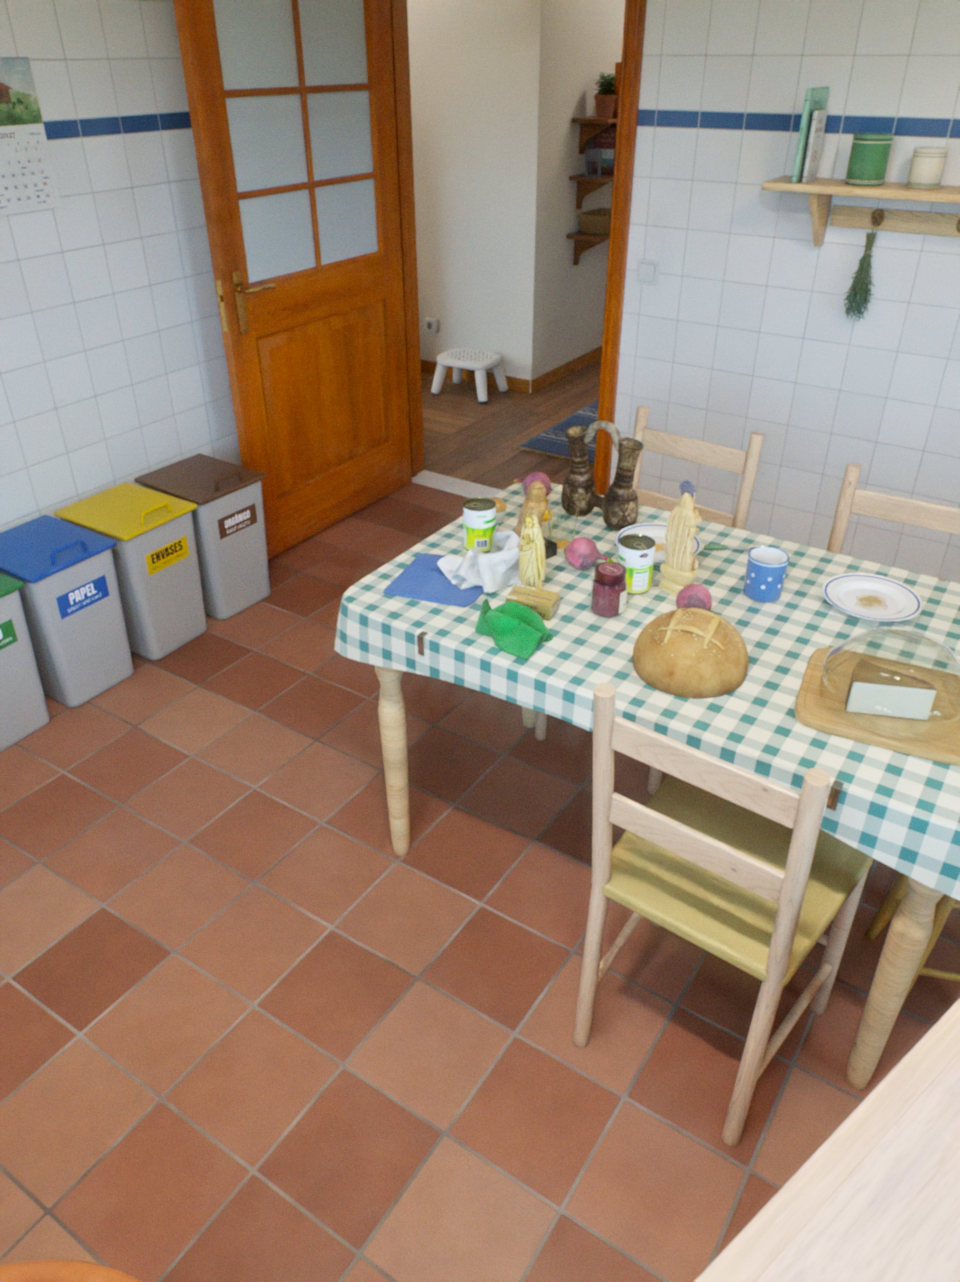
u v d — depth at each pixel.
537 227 5.034
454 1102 1.805
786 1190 0.922
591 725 1.682
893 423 3.069
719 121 2.953
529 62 4.639
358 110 3.419
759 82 2.842
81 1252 1.584
